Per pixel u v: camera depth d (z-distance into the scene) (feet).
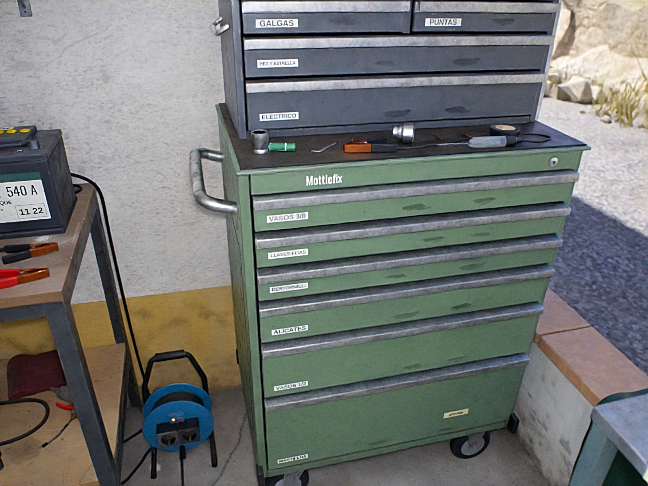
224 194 4.470
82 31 3.794
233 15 2.986
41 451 3.983
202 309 5.210
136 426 5.340
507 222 3.554
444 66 3.415
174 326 5.223
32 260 3.211
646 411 2.209
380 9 3.075
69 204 3.733
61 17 3.717
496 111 3.672
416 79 3.341
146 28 3.895
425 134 3.521
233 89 3.339
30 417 4.275
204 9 3.934
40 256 3.256
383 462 5.019
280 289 3.343
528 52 3.516
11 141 3.363
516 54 3.502
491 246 3.570
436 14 3.237
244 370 4.430
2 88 3.835
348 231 3.190
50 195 3.397
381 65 3.306
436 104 3.531
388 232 3.266
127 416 5.453
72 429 4.180
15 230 3.448
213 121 4.357
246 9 2.893
